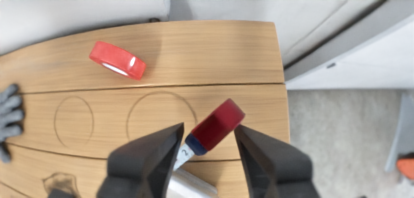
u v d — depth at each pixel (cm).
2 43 21.8
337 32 40.9
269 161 7.1
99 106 21.9
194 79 22.3
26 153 20.9
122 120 21.6
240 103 21.8
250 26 23.4
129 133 21.4
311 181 6.2
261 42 23.0
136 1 20.6
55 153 21.1
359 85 96.8
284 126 21.3
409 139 85.7
